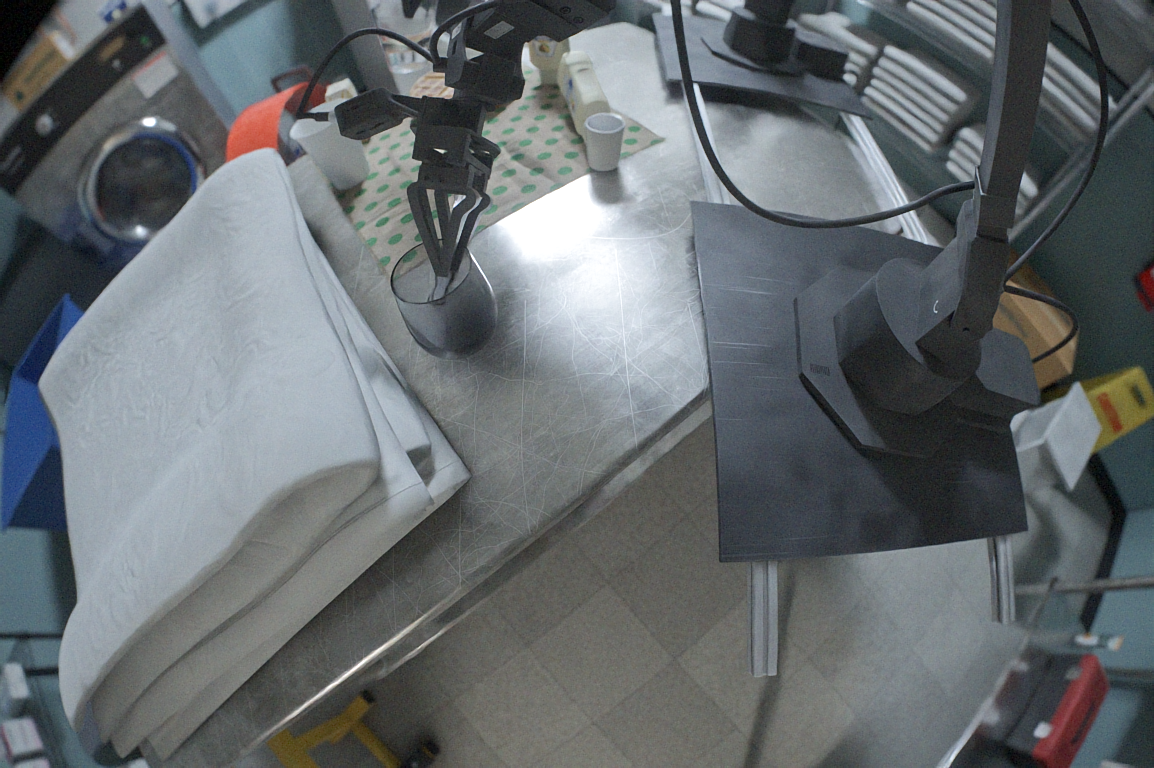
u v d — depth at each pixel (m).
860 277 0.373
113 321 0.313
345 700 1.008
